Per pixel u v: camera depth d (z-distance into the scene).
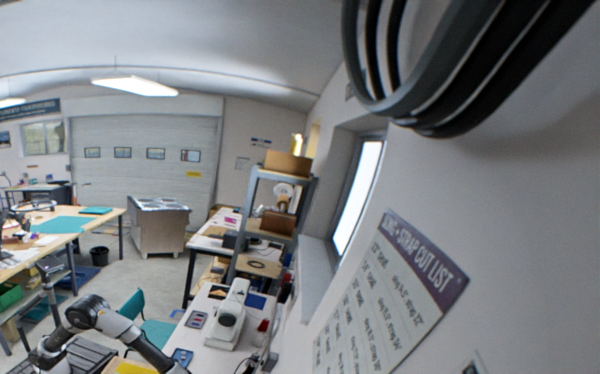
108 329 0.906
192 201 4.539
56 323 1.603
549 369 0.091
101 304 0.914
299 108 2.332
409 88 0.076
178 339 1.777
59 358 1.269
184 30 0.562
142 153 4.058
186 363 1.634
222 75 1.506
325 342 0.717
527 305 0.119
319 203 1.443
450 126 0.099
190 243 2.519
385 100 0.137
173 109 3.104
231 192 4.201
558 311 0.077
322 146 1.351
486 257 0.174
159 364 0.962
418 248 0.327
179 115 3.282
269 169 1.453
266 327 1.788
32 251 2.507
